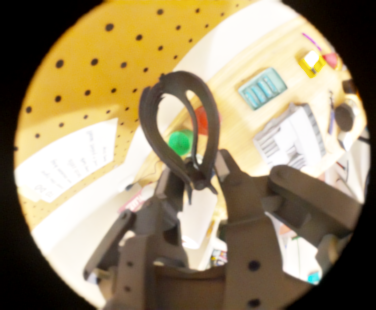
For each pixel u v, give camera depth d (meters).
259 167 0.306
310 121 0.147
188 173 0.072
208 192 0.419
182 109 0.277
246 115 0.264
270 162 0.274
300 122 0.165
